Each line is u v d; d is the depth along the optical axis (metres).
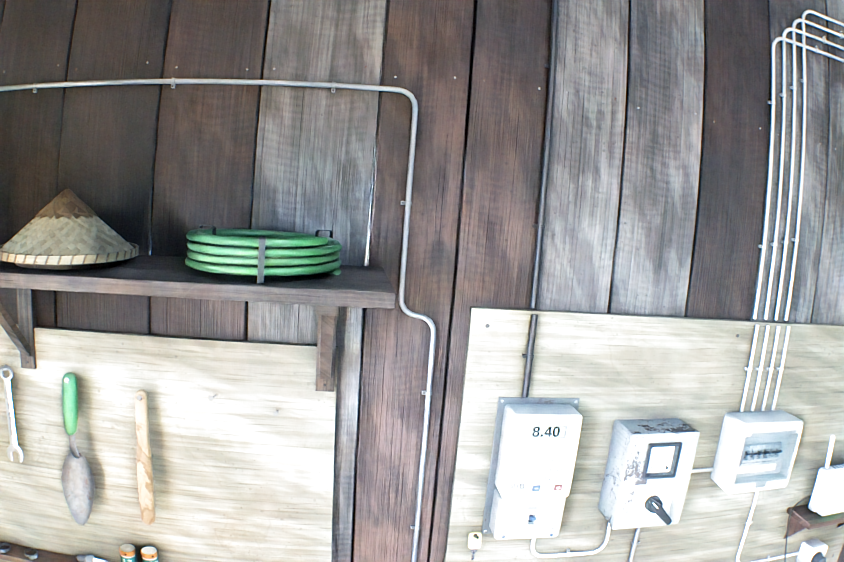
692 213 1.166
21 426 1.070
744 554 1.318
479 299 1.146
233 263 0.847
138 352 1.075
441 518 1.215
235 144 1.050
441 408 1.175
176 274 0.879
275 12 1.016
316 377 1.112
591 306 1.173
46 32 0.965
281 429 1.129
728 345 1.206
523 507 1.157
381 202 1.097
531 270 1.148
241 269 0.846
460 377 1.167
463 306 1.145
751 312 1.224
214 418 1.112
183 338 1.082
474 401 1.161
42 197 1.020
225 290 0.833
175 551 1.150
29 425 1.072
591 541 1.249
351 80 1.053
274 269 0.855
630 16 1.089
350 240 1.102
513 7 1.060
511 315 1.141
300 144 1.063
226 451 1.125
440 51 1.062
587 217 1.142
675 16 1.094
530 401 1.170
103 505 1.117
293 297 0.845
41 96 0.987
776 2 1.109
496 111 1.091
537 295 1.158
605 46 1.090
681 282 1.187
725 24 1.106
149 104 1.019
